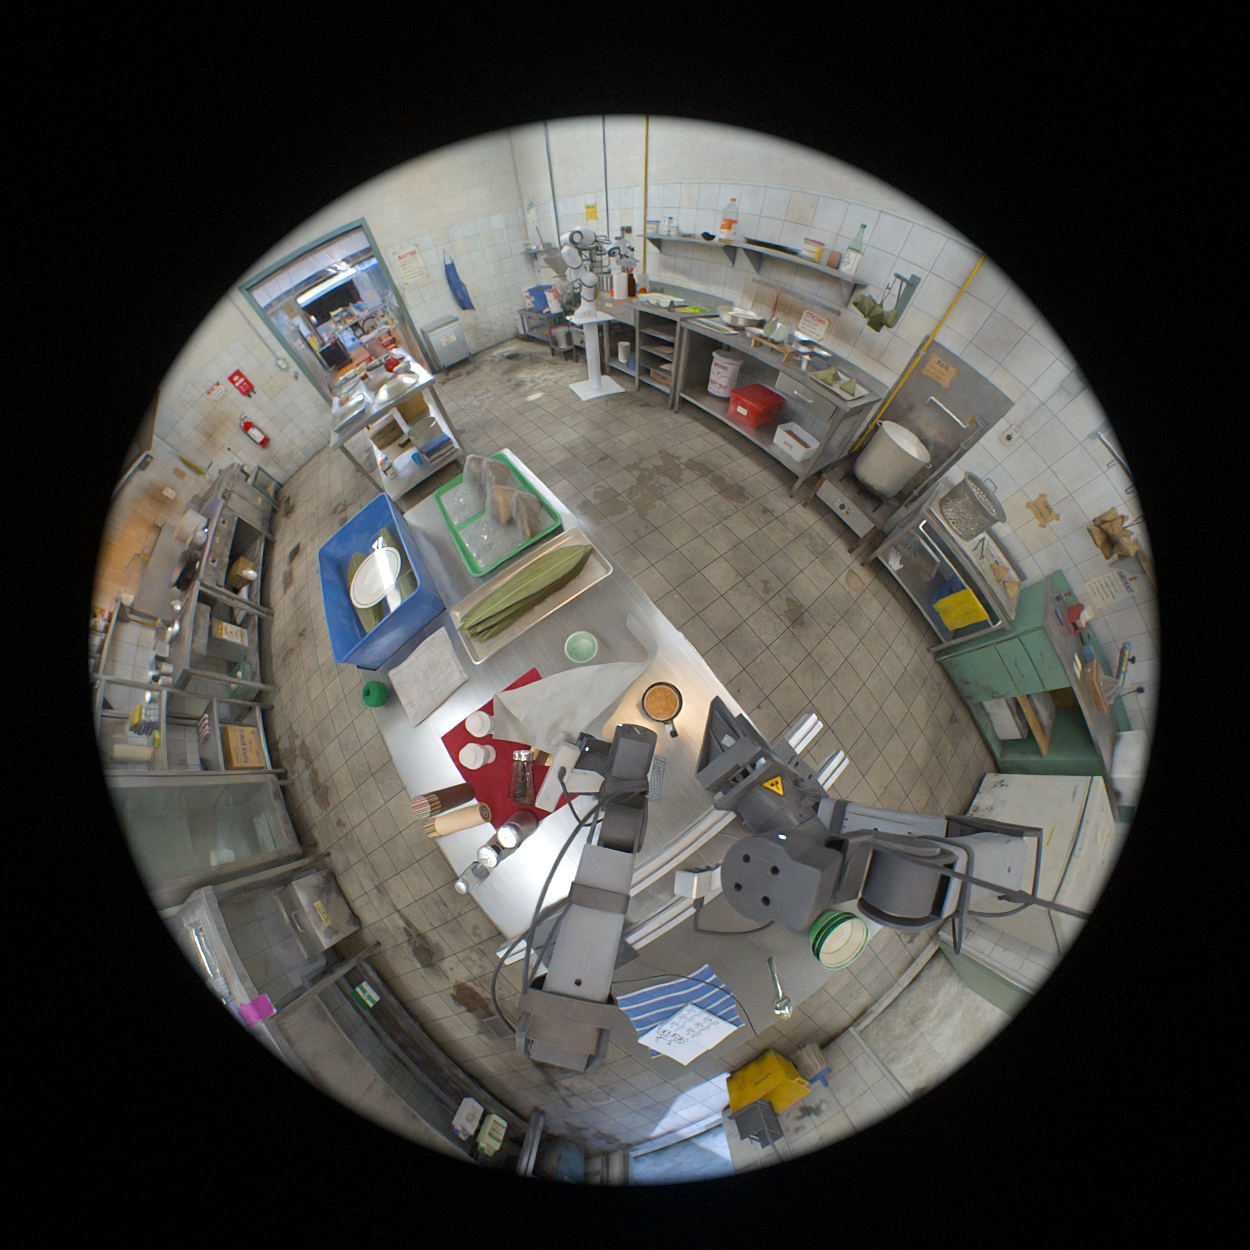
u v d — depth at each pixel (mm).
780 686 1438
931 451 1068
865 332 887
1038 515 671
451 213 1028
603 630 672
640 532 1714
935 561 1417
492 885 510
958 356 588
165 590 803
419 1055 628
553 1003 139
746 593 1590
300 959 695
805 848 155
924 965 823
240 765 966
